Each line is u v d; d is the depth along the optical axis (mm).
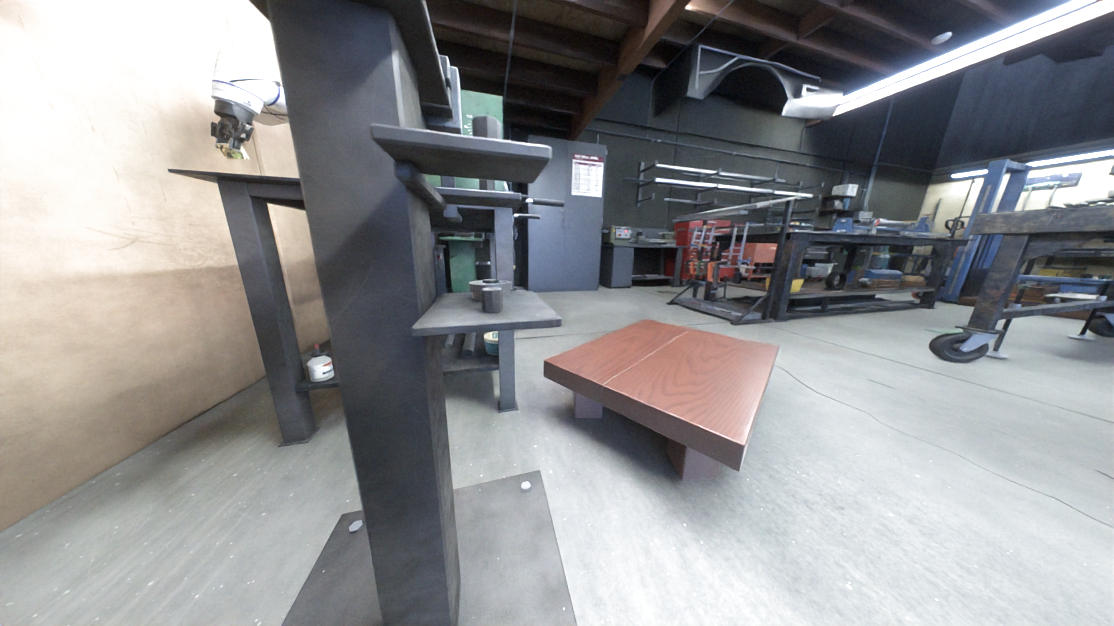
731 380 731
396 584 304
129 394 669
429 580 316
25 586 416
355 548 468
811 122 4401
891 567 461
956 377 1181
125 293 669
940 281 2611
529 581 426
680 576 443
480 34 1787
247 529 504
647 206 4011
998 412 923
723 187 3926
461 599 403
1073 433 820
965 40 2980
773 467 671
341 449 705
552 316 244
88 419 599
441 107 408
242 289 987
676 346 983
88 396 601
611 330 1777
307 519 525
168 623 378
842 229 2492
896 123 5098
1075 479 650
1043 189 4618
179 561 452
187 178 819
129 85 692
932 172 5742
